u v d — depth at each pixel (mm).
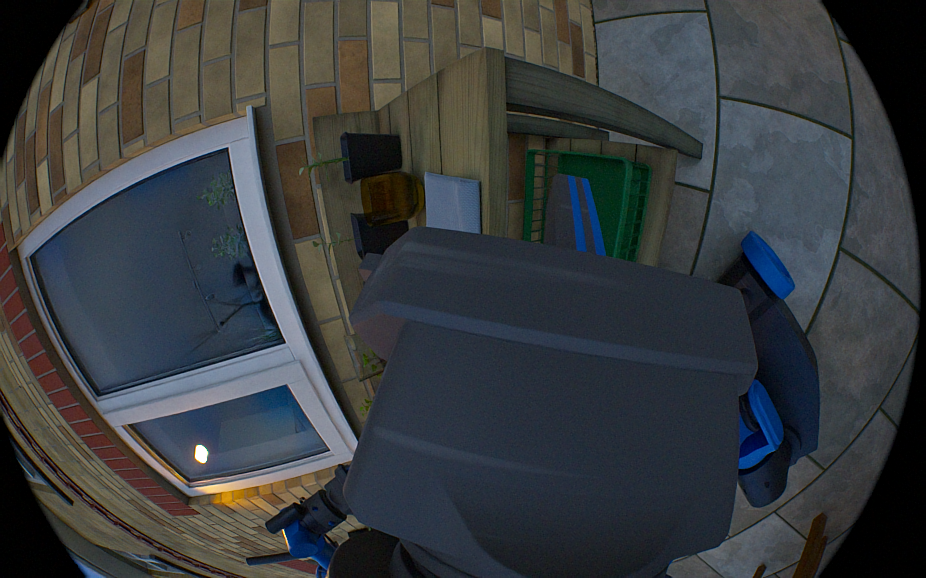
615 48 616
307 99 432
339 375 751
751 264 430
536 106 242
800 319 344
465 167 280
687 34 377
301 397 751
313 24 352
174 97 272
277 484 847
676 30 398
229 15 243
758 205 425
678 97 524
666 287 50
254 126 389
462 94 242
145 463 483
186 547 637
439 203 346
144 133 263
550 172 781
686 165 599
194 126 333
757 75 261
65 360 230
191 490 622
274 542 970
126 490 381
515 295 52
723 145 464
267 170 459
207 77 296
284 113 424
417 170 396
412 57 487
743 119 372
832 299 234
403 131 404
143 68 185
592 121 303
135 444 439
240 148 438
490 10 490
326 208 536
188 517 611
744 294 390
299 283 595
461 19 478
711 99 433
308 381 743
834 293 226
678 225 690
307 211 538
